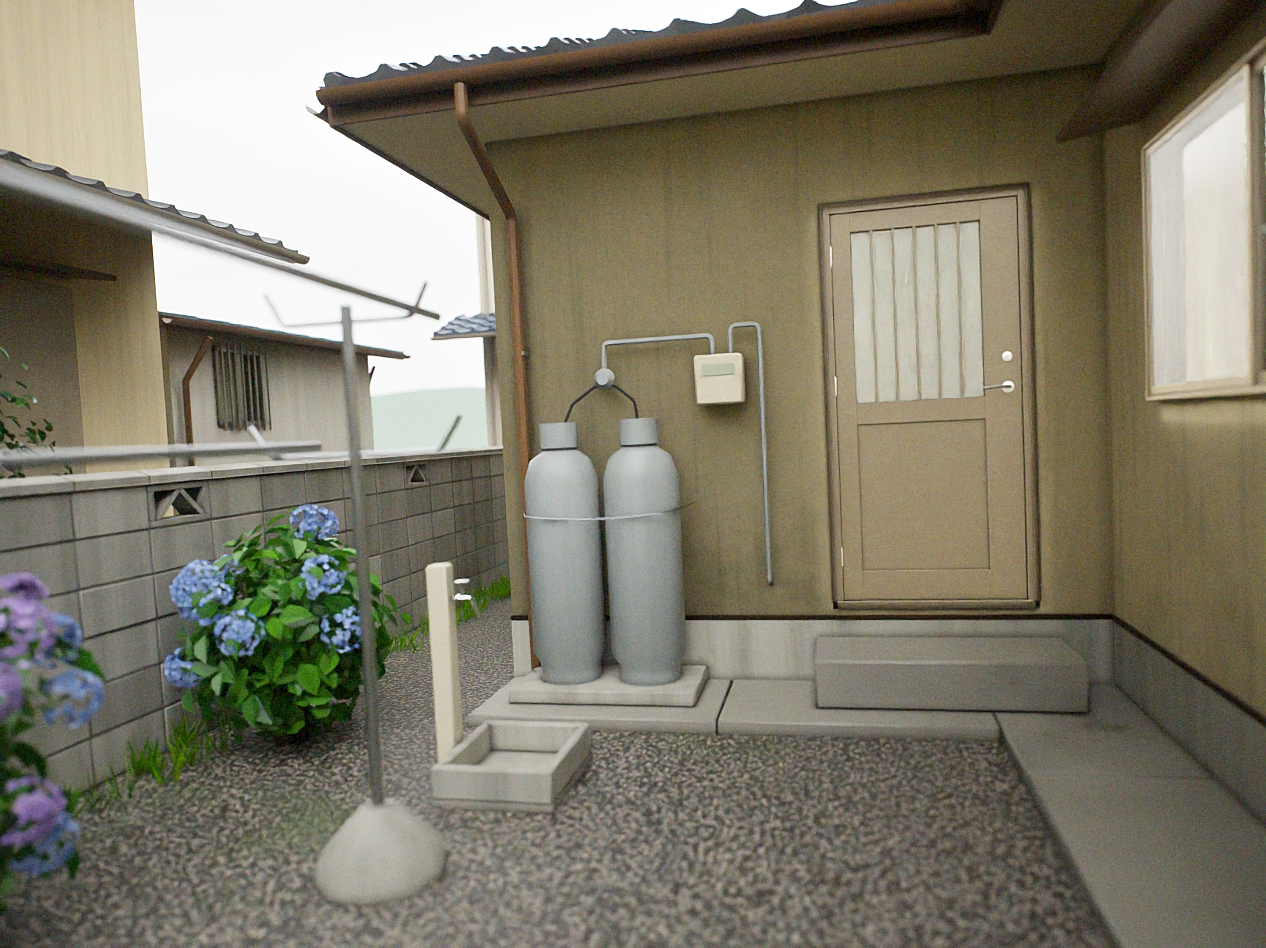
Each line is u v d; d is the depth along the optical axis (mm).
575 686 4290
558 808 3198
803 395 4378
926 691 3879
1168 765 3169
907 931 2321
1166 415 3373
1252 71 2566
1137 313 3648
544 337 4654
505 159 4642
